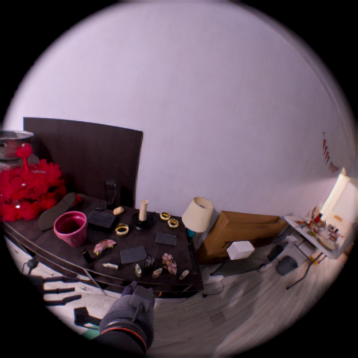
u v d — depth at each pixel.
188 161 0.686
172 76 0.477
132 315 0.076
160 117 0.567
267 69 0.454
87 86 0.429
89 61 0.361
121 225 0.510
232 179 0.767
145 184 0.721
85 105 0.474
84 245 0.332
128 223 0.553
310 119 0.602
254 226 0.776
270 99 0.546
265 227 0.819
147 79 0.471
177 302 0.528
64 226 0.306
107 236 0.425
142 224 0.550
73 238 0.271
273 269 0.918
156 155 0.652
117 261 0.337
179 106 0.551
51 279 0.105
